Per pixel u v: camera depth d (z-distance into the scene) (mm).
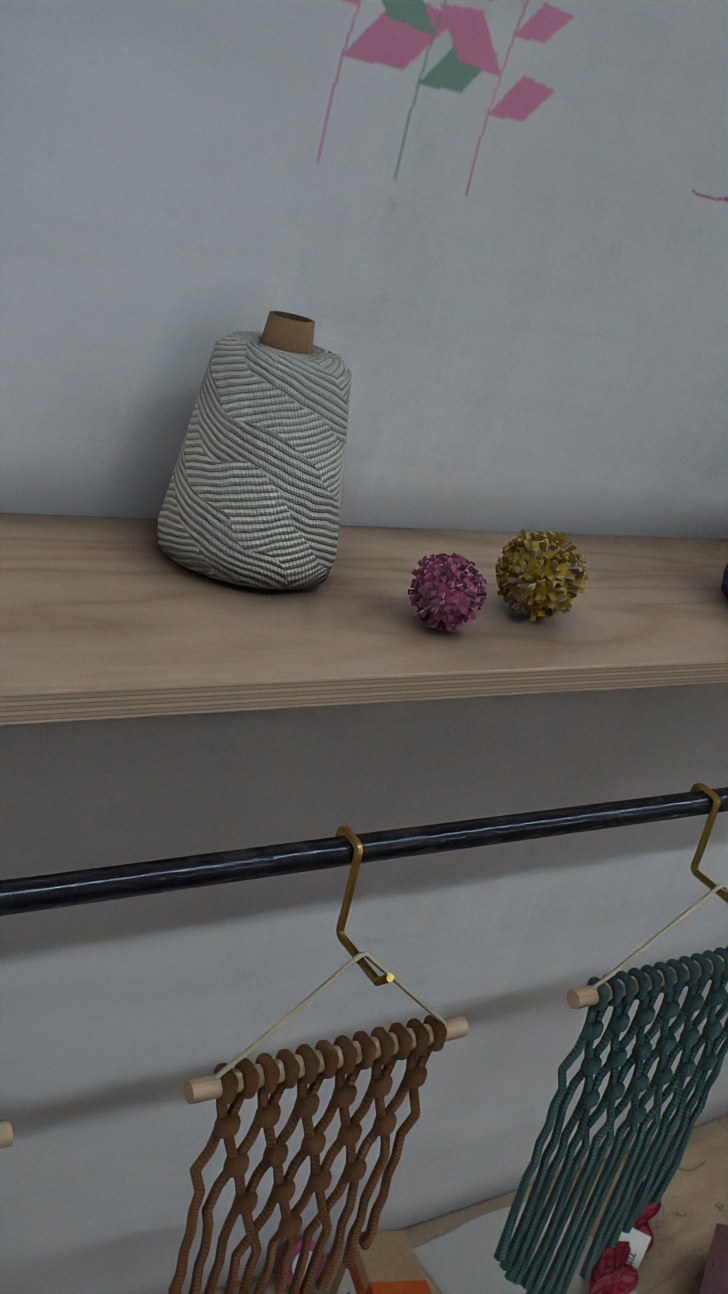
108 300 757
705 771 1305
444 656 725
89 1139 1070
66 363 761
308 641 699
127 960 1001
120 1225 1142
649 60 882
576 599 883
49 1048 1000
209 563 737
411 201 834
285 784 1006
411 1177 1357
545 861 1230
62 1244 1113
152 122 724
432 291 873
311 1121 661
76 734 882
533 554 794
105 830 933
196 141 742
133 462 813
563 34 837
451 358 907
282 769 997
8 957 938
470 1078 1330
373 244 833
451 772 1103
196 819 974
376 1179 716
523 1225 833
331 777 1029
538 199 885
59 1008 986
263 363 707
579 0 831
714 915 1442
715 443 1092
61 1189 1080
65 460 788
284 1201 673
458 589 741
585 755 1190
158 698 609
